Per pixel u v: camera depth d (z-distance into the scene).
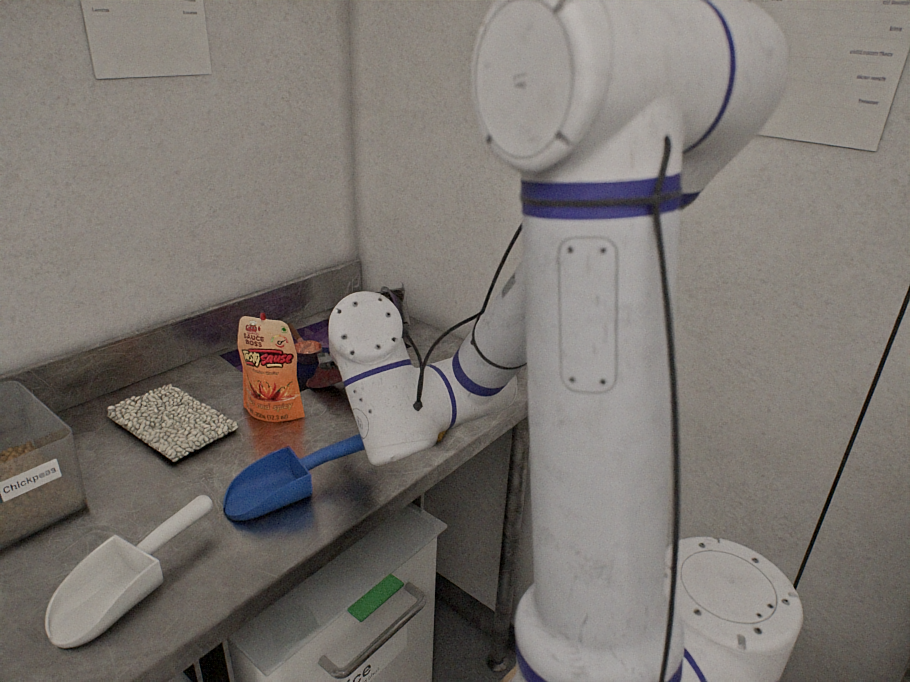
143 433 1.070
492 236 1.340
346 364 0.877
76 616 0.772
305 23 1.313
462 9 1.207
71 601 0.786
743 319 1.064
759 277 1.025
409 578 1.175
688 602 0.690
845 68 0.860
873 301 0.934
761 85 0.474
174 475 1.013
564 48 0.381
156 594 0.810
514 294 0.754
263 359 1.106
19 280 1.052
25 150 1.001
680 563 0.739
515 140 0.436
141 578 0.777
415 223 1.468
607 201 0.427
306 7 1.304
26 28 0.952
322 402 1.218
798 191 0.949
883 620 1.081
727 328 1.086
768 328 1.043
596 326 0.457
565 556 0.530
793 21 0.880
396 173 1.454
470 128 1.285
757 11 0.476
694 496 1.237
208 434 1.084
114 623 0.769
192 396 1.216
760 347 1.061
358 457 1.075
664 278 0.432
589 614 0.537
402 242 1.516
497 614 1.637
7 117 0.969
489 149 1.273
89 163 1.079
